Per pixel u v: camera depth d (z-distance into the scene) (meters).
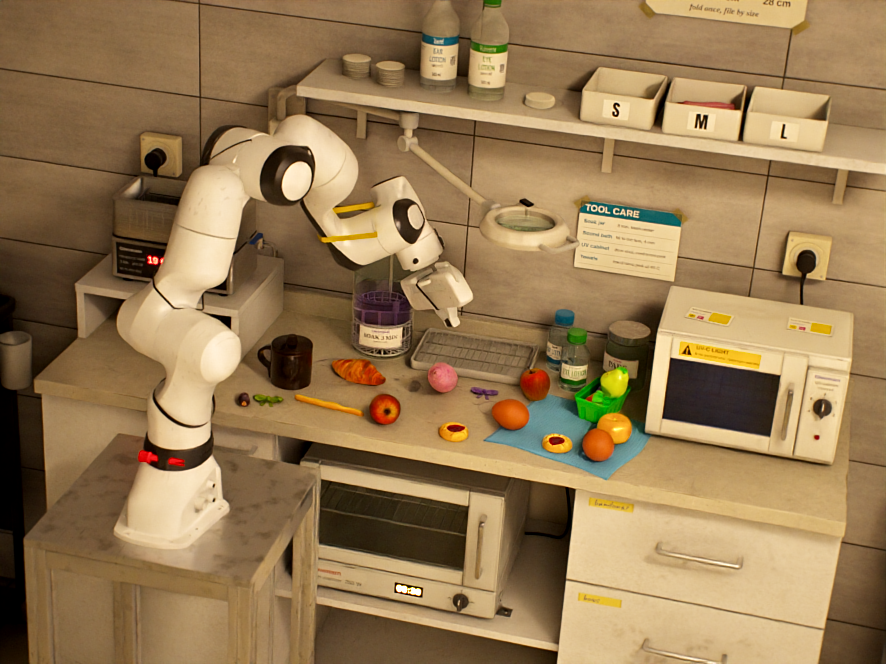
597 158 3.283
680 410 3.226
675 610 3.115
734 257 3.298
